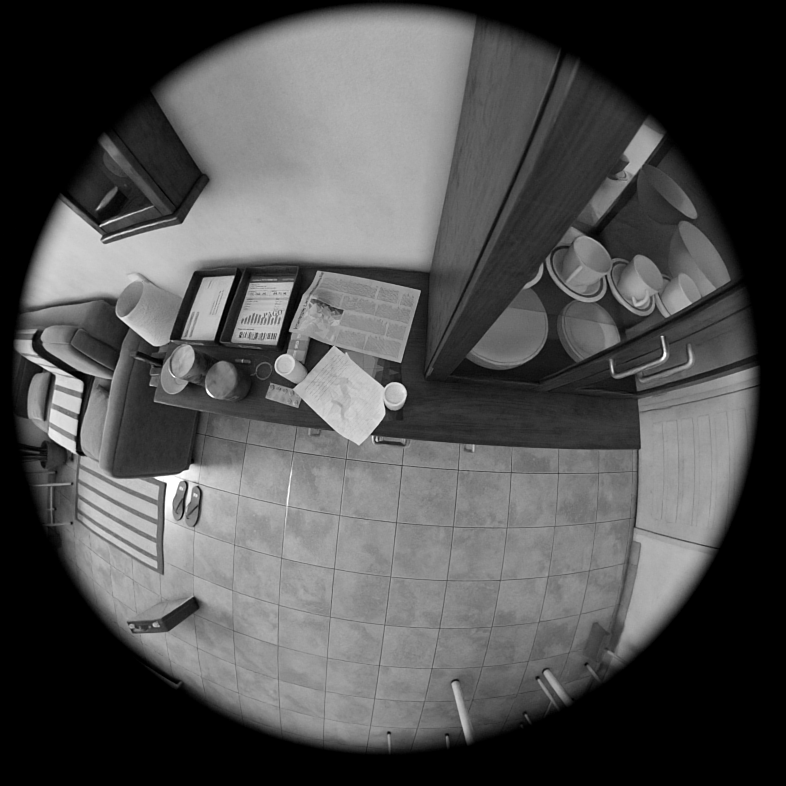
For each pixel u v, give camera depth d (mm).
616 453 1274
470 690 935
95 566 1118
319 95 251
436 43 173
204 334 609
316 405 556
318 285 633
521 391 550
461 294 252
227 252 616
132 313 572
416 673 995
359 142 329
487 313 251
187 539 1223
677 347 233
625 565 1080
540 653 976
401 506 1267
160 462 1042
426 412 546
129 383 872
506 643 1021
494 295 218
